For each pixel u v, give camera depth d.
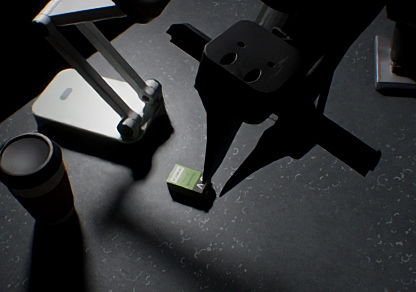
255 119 0.303
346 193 0.627
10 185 0.549
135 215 0.631
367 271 0.568
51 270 0.597
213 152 0.414
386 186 0.628
